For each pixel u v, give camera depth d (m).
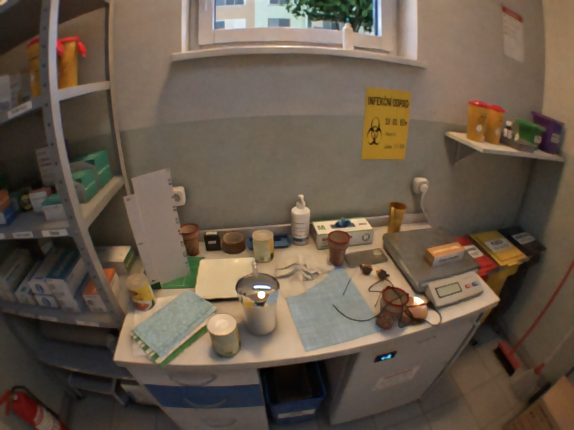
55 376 0.959
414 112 1.043
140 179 0.734
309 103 0.974
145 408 1.161
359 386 0.913
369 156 1.106
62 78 0.553
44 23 0.335
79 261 0.811
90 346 1.029
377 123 1.044
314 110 0.989
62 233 0.591
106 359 0.986
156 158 0.972
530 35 0.880
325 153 1.074
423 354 0.889
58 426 0.694
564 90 0.883
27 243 1.004
